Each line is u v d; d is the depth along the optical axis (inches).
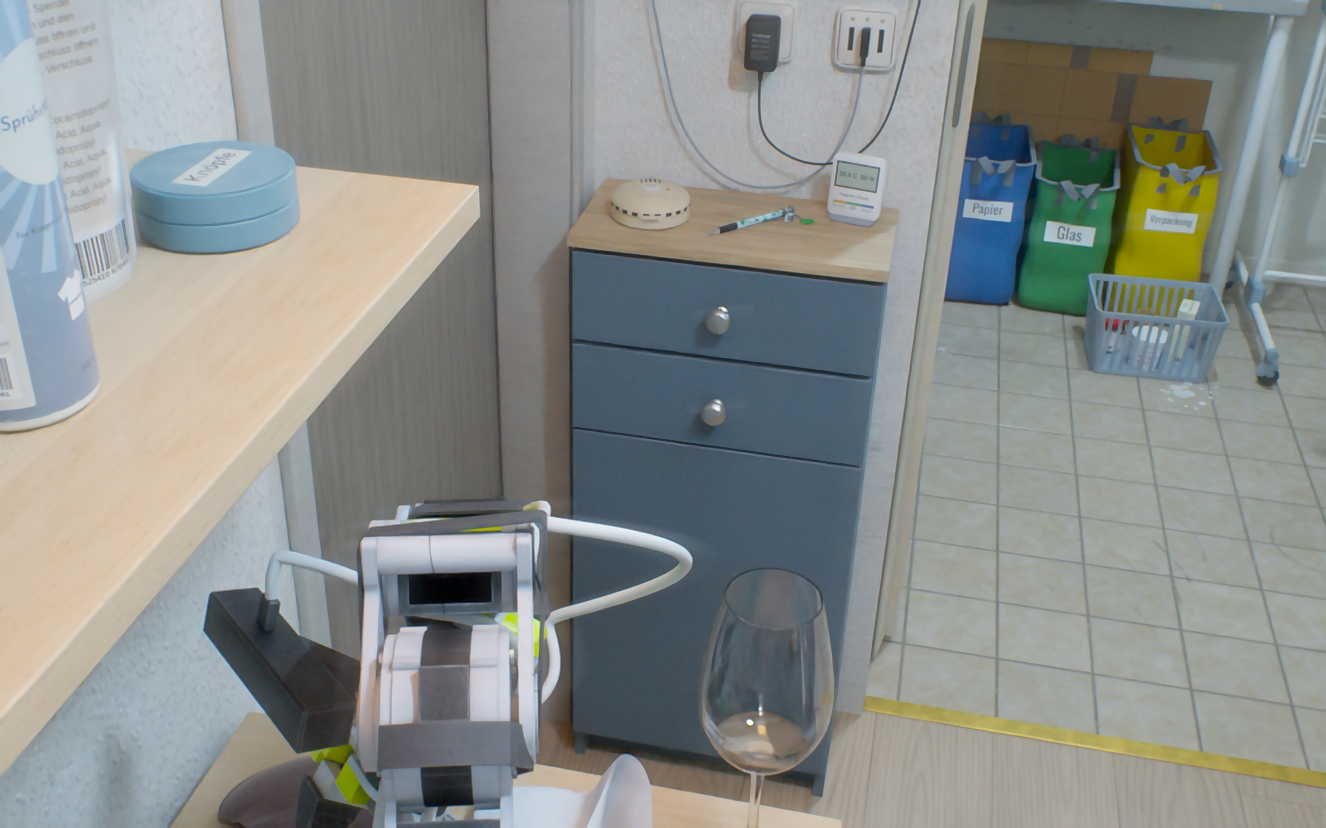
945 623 100.29
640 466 75.66
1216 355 137.36
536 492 81.97
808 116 73.05
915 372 85.25
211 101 35.53
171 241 26.53
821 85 72.11
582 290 71.19
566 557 83.84
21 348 20.28
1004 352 136.81
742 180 75.58
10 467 20.13
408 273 26.59
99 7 23.73
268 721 40.50
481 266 73.70
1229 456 121.03
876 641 95.08
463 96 67.71
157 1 32.52
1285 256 151.79
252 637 29.10
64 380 20.95
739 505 75.48
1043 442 122.29
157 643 36.42
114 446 20.69
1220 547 109.25
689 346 71.40
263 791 37.16
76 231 24.15
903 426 86.50
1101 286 137.47
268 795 37.05
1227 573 106.33
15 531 18.79
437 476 72.56
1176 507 113.96
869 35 69.23
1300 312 146.26
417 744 23.43
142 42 32.13
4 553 18.36
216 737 40.51
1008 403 128.10
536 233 73.71
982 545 108.70
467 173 69.78
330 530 61.39
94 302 24.78
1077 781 87.13
